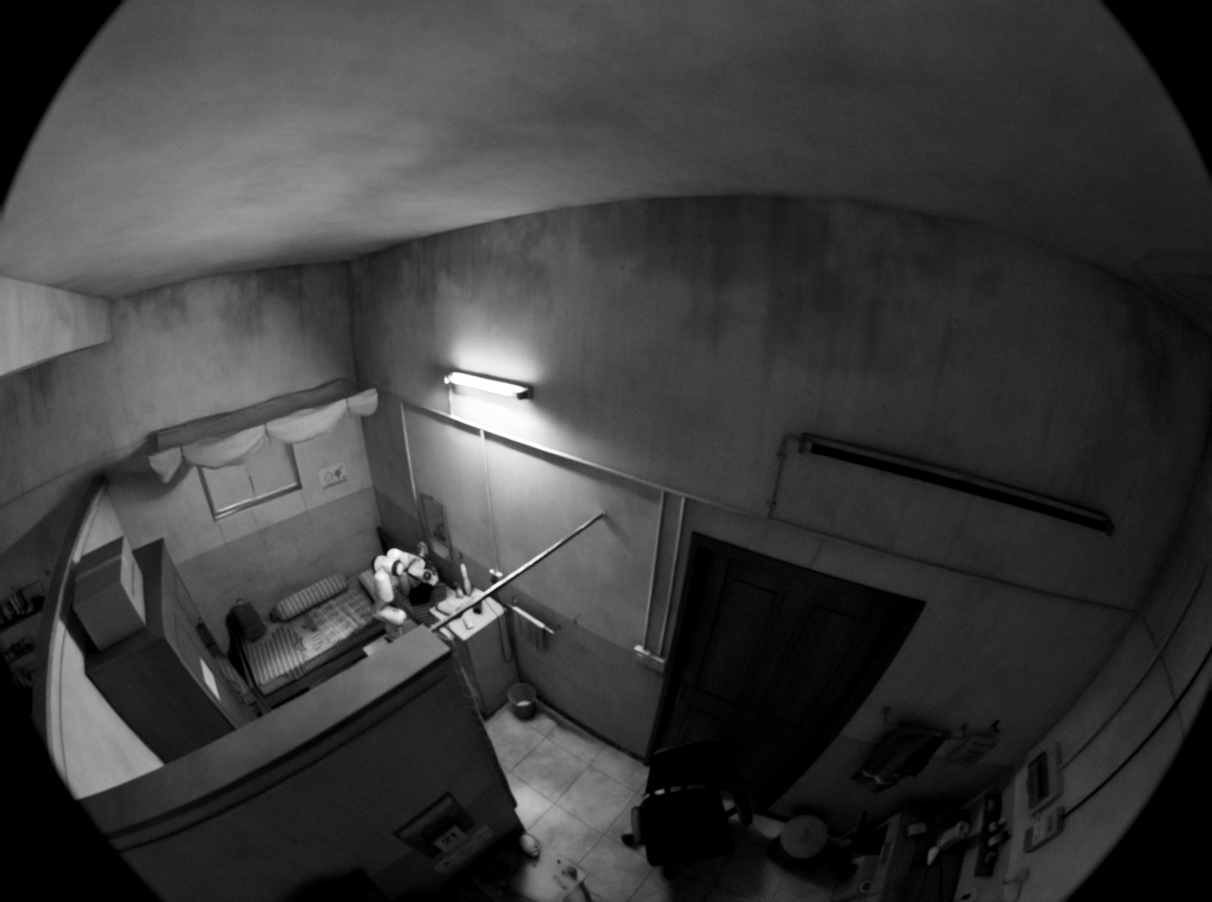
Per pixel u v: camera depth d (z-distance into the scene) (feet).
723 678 5.607
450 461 7.740
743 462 4.302
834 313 3.354
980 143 1.084
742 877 4.196
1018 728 2.445
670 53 1.205
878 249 2.930
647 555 5.431
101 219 0.835
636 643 6.074
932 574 3.256
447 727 2.911
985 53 0.479
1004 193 1.451
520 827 4.499
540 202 4.393
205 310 5.733
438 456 7.987
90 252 1.094
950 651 3.179
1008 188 1.357
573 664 7.327
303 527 9.142
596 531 5.865
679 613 5.332
